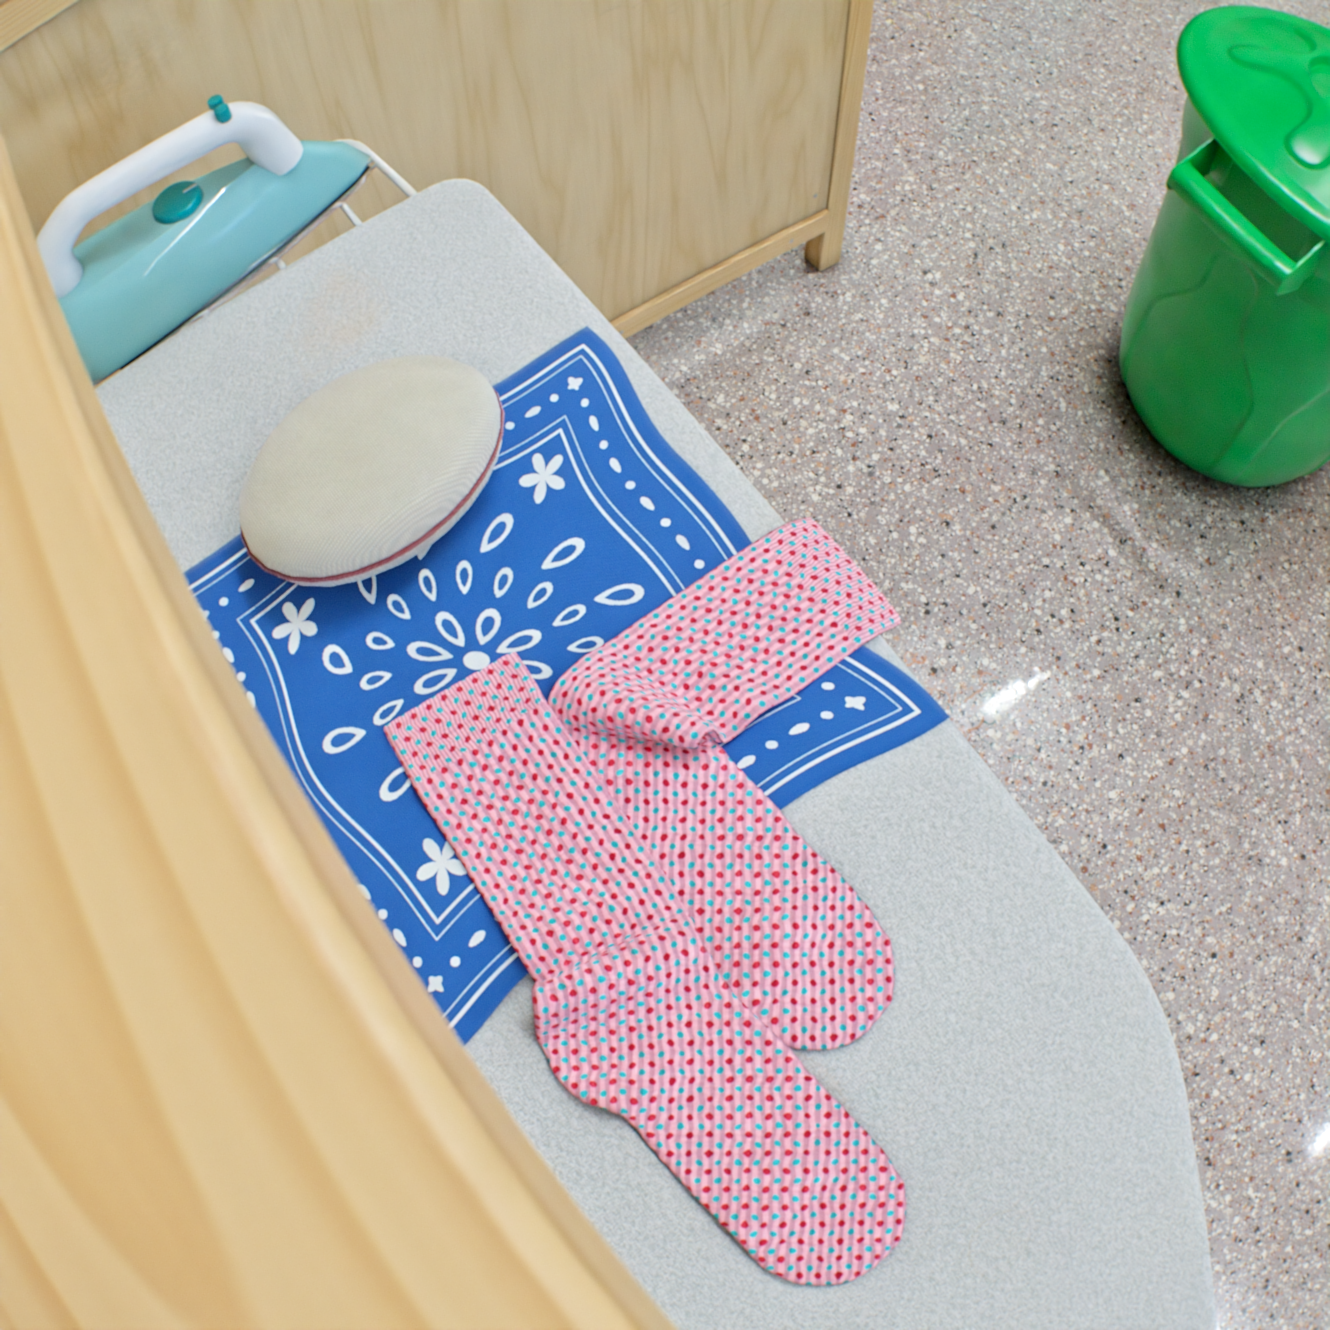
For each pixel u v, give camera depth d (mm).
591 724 648
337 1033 67
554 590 697
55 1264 60
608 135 1323
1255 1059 1380
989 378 1791
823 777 650
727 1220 552
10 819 73
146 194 978
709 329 1835
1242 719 1568
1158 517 1693
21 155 827
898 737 657
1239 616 1629
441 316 778
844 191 1714
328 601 698
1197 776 1539
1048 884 623
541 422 741
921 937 615
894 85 2064
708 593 688
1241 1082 1370
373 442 657
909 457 1738
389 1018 69
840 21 1366
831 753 655
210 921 70
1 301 91
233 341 778
